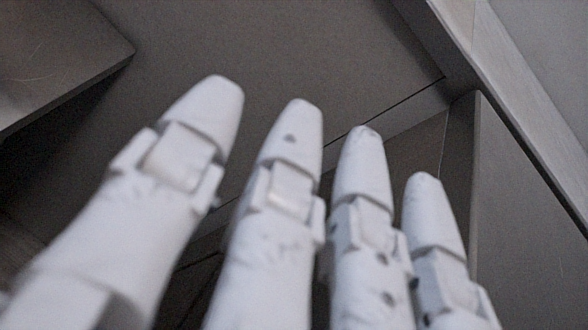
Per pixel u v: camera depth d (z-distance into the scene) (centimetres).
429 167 38.7
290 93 56.6
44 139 85.0
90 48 55.6
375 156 10.2
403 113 52.3
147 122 70.6
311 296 35.9
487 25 62.3
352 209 8.1
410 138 46.7
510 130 48.1
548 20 70.9
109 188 5.2
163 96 65.6
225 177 72.0
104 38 57.8
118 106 70.8
